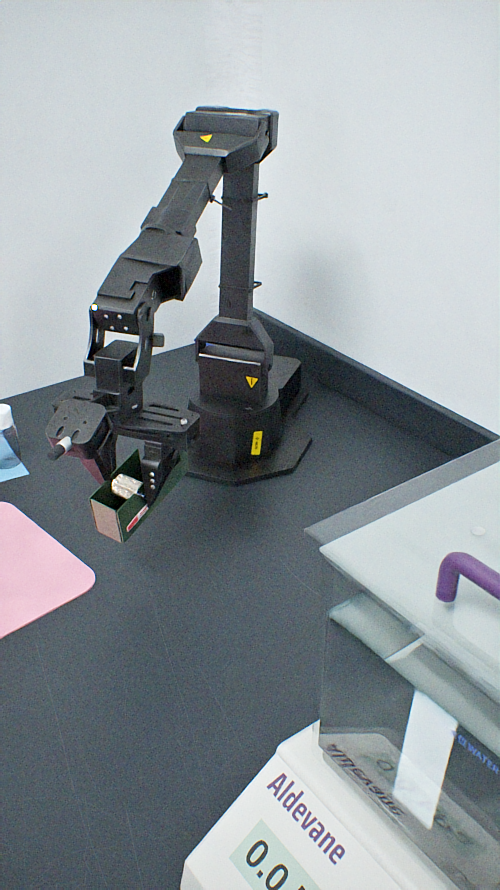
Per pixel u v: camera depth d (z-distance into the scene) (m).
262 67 1.301
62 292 1.329
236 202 1.067
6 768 0.757
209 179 0.918
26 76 1.161
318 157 1.262
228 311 1.126
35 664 0.863
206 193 0.917
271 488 1.133
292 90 1.263
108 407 0.823
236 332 1.128
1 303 1.277
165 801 0.730
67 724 0.799
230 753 0.772
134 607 0.936
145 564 0.998
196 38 1.285
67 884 0.667
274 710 0.815
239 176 1.053
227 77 1.335
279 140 1.321
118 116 1.263
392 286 1.220
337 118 1.206
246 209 1.066
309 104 1.243
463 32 0.997
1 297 1.273
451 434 1.189
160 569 0.991
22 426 1.268
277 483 1.144
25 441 1.231
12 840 0.698
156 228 0.859
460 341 1.147
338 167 1.234
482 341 1.116
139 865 0.680
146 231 0.861
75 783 0.744
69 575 0.977
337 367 1.348
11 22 1.120
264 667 0.862
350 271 1.282
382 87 1.122
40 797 0.732
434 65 1.044
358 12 1.116
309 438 1.225
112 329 0.824
